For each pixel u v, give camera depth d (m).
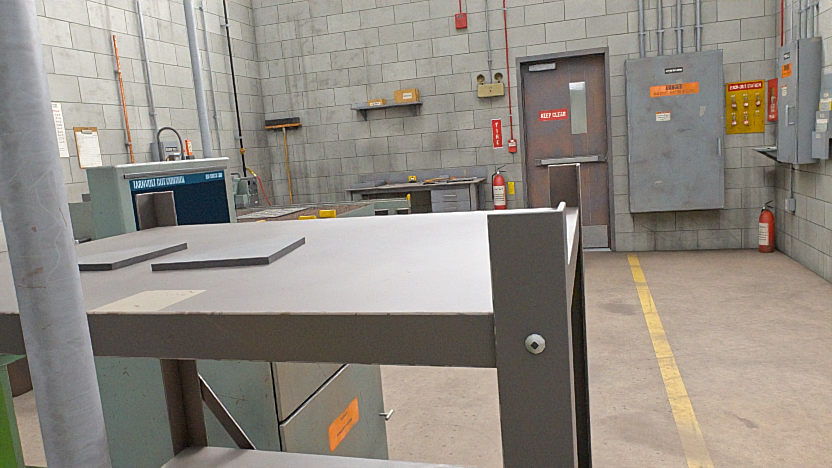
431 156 6.757
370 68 6.790
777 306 4.088
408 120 6.764
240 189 5.331
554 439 0.297
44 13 4.355
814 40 4.552
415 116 6.734
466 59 6.477
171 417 0.882
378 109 6.841
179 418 0.899
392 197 6.964
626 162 6.193
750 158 5.870
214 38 6.328
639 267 5.560
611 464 2.322
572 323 0.724
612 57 6.070
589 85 6.317
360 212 4.544
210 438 1.385
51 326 0.279
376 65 6.765
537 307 0.289
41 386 0.282
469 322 0.303
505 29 6.288
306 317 0.328
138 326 0.361
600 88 6.292
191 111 5.918
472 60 6.461
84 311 0.294
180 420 0.901
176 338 0.355
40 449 2.851
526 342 0.291
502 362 0.298
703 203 5.800
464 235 0.552
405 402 3.040
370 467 0.809
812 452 2.291
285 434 1.332
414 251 0.489
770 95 5.518
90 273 0.512
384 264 0.445
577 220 0.621
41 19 4.329
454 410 2.904
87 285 0.458
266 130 7.271
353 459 0.834
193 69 1.803
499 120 6.480
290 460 0.845
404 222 0.683
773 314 3.929
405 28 6.607
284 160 7.273
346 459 0.835
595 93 6.313
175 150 5.465
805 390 2.810
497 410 2.866
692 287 4.736
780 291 4.432
